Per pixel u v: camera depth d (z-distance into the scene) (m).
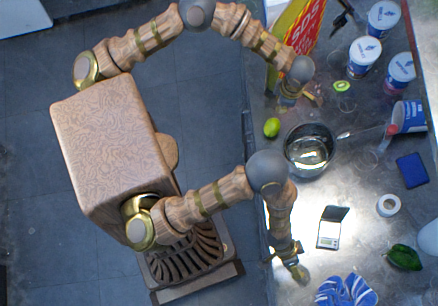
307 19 1.266
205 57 2.565
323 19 1.505
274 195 0.887
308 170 1.353
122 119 0.999
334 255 1.369
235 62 2.522
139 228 0.973
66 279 2.508
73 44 2.762
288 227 1.047
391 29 1.384
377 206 1.347
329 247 1.366
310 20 1.295
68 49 2.763
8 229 2.636
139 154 0.975
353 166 1.403
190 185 2.453
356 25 1.478
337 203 1.394
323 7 1.325
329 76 1.468
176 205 0.932
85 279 2.485
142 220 0.970
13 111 2.768
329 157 1.324
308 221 1.402
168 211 0.929
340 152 1.419
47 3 2.537
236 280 2.315
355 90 1.442
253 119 1.496
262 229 1.917
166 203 0.941
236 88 2.495
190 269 2.061
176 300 2.361
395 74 1.318
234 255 2.149
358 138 1.414
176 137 2.518
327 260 1.371
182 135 2.513
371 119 1.416
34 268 2.559
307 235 1.396
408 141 1.382
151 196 1.032
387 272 1.330
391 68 1.324
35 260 2.566
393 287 1.320
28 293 2.540
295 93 1.101
